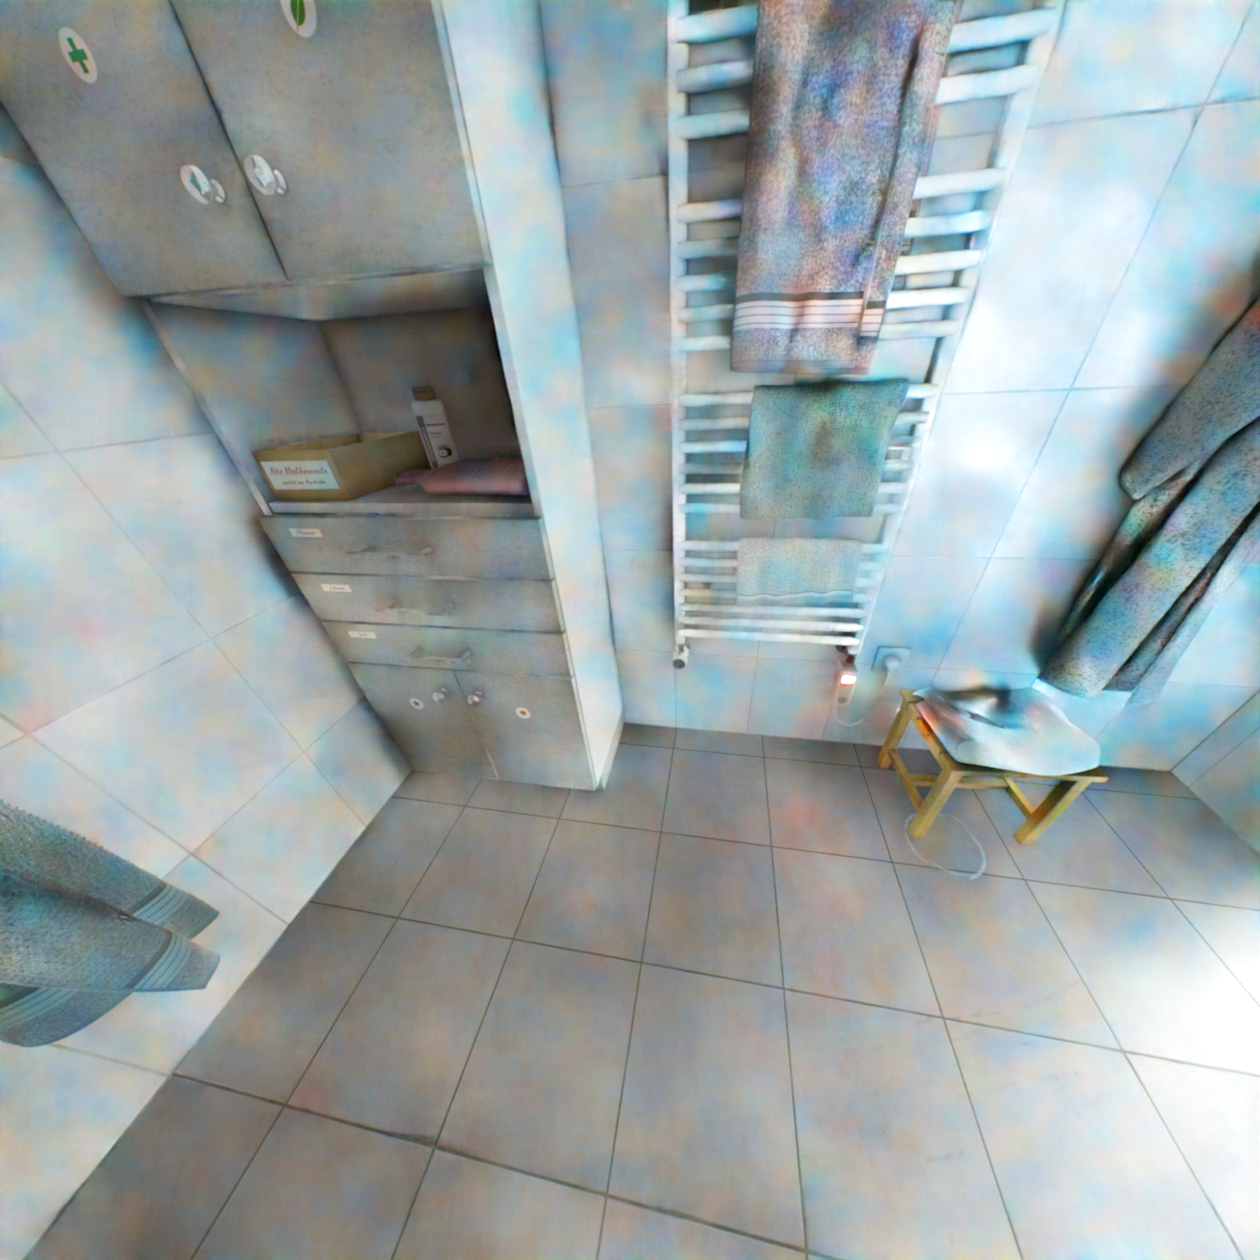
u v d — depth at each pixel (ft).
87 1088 2.133
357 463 2.552
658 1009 2.628
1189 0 1.676
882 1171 2.066
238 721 2.720
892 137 1.792
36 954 1.668
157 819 2.346
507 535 2.340
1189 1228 1.897
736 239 2.099
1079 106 1.864
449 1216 2.010
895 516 2.764
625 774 4.179
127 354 2.124
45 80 1.539
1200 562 2.400
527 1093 2.344
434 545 2.459
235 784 2.724
